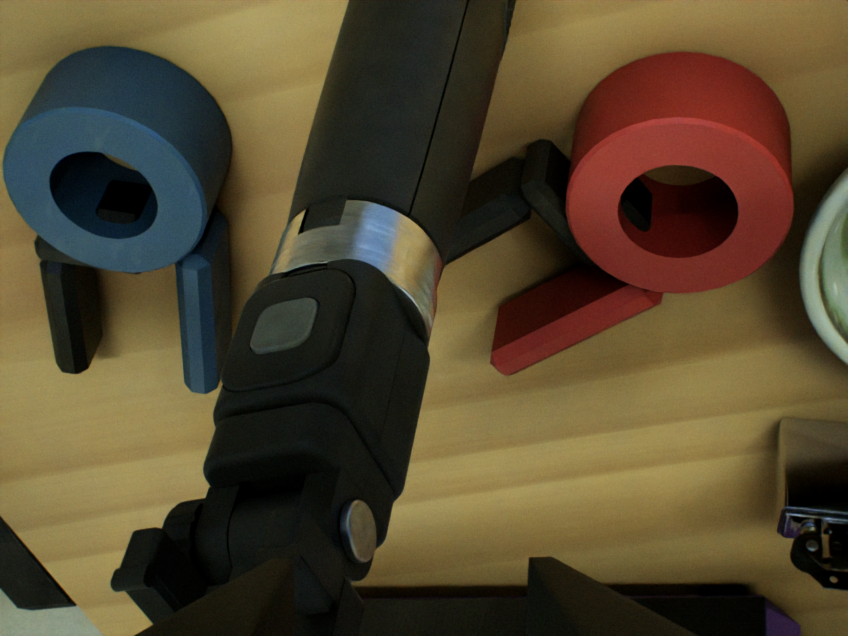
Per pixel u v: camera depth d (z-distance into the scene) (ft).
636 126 1.085
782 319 1.317
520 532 1.595
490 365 1.419
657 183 1.229
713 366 1.372
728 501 1.504
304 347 0.671
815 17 1.100
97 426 1.581
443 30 0.859
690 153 1.092
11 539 2.371
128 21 1.201
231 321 1.408
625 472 1.498
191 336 1.330
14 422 1.599
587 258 1.198
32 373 1.536
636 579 1.621
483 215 1.189
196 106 1.215
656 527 1.552
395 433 0.693
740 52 1.131
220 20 1.186
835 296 1.212
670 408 1.421
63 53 1.235
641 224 1.177
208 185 1.211
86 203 1.264
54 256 1.294
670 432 1.445
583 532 1.577
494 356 1.296
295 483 0.662
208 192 1.213
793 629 1.535
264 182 1.300
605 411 1.439
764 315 1.317
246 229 1.343
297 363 0.664
